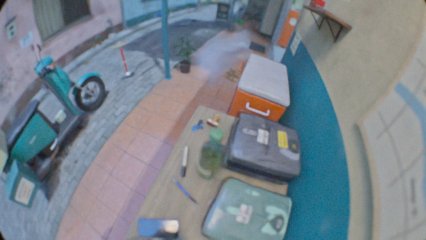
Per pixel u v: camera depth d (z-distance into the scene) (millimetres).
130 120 1554
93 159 1168
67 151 1118
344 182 276
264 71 945
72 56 2078
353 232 155
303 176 507
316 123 552
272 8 3542
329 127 446
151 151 1367
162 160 1330
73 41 1909
